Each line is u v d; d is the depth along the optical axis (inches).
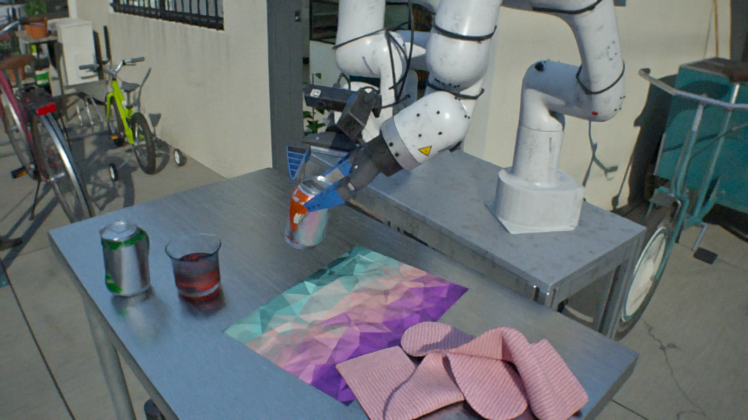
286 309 29.19
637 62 100.51
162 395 22.96
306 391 23.69
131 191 122.04
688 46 122.51
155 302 29.22
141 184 125.86
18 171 98.26
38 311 79.42
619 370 25.13
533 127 34.05
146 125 123.51
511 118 73.48
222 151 128.28
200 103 130.29
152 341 26.22
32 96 86.77
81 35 167.99
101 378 67.47
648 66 105.72
